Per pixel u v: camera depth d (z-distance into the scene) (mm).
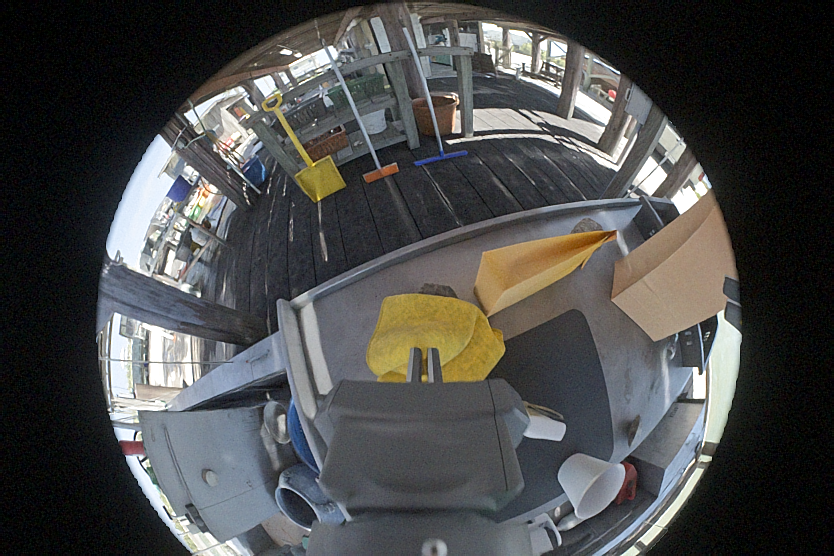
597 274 247
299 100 3143
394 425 88
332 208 1380
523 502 197
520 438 101
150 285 315
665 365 185
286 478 669
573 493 135
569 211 264
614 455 183
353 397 100
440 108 1066
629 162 436
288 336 264
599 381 215
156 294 360
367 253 1238
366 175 1310
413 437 82
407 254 278
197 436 439
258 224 1552
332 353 284
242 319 1030
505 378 241
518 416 91
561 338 238
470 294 271
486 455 71
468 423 87
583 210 265
